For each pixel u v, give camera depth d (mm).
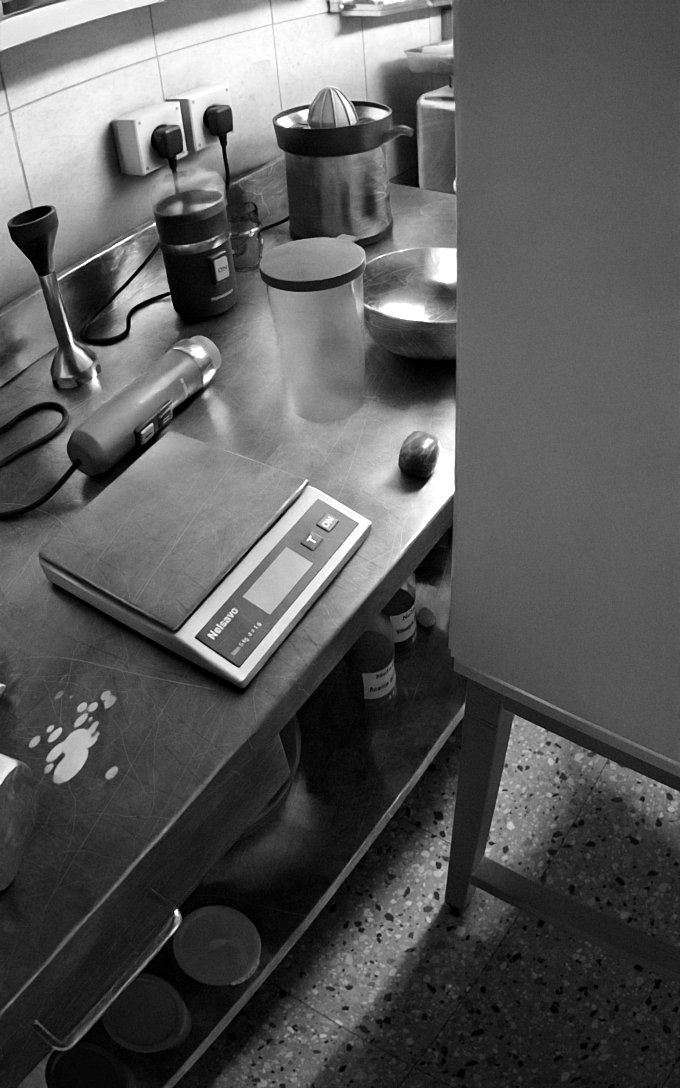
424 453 704
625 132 311
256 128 1115
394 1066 1034
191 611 580
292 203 1068
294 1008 1119
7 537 704
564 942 1171
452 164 1367
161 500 665
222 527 637
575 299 391
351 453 755
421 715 1249
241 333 932
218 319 963
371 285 895
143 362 904
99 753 535
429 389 823
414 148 1512
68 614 632
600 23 278
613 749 658
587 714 620
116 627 619
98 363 898
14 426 834
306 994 1138
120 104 881
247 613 593
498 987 1125
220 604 594
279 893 1042
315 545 641
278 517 656
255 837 1109
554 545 521
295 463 750
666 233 334
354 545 653
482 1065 1023
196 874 619
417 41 1351
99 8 633
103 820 496
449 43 1334
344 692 1290
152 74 897
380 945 1199
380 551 662
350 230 1062
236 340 921
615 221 347
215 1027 891
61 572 626
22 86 744
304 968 1173
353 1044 1068
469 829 958
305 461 751
